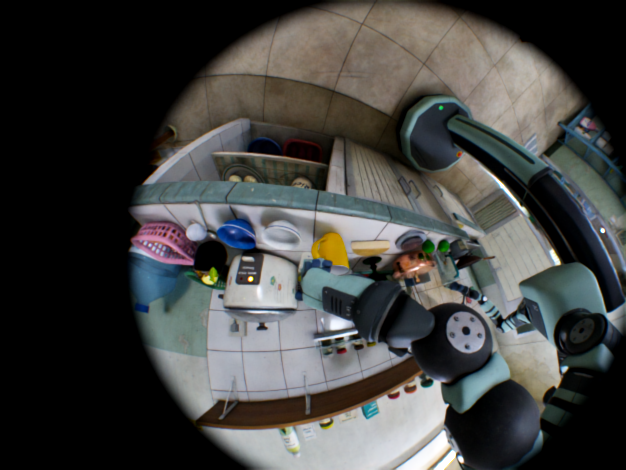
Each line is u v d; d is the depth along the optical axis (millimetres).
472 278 1634
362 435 301
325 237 303
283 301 310
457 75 323
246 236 226
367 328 87
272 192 199
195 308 246
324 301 116
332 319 607
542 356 651
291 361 402
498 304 1358
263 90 245
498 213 1358
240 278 229
